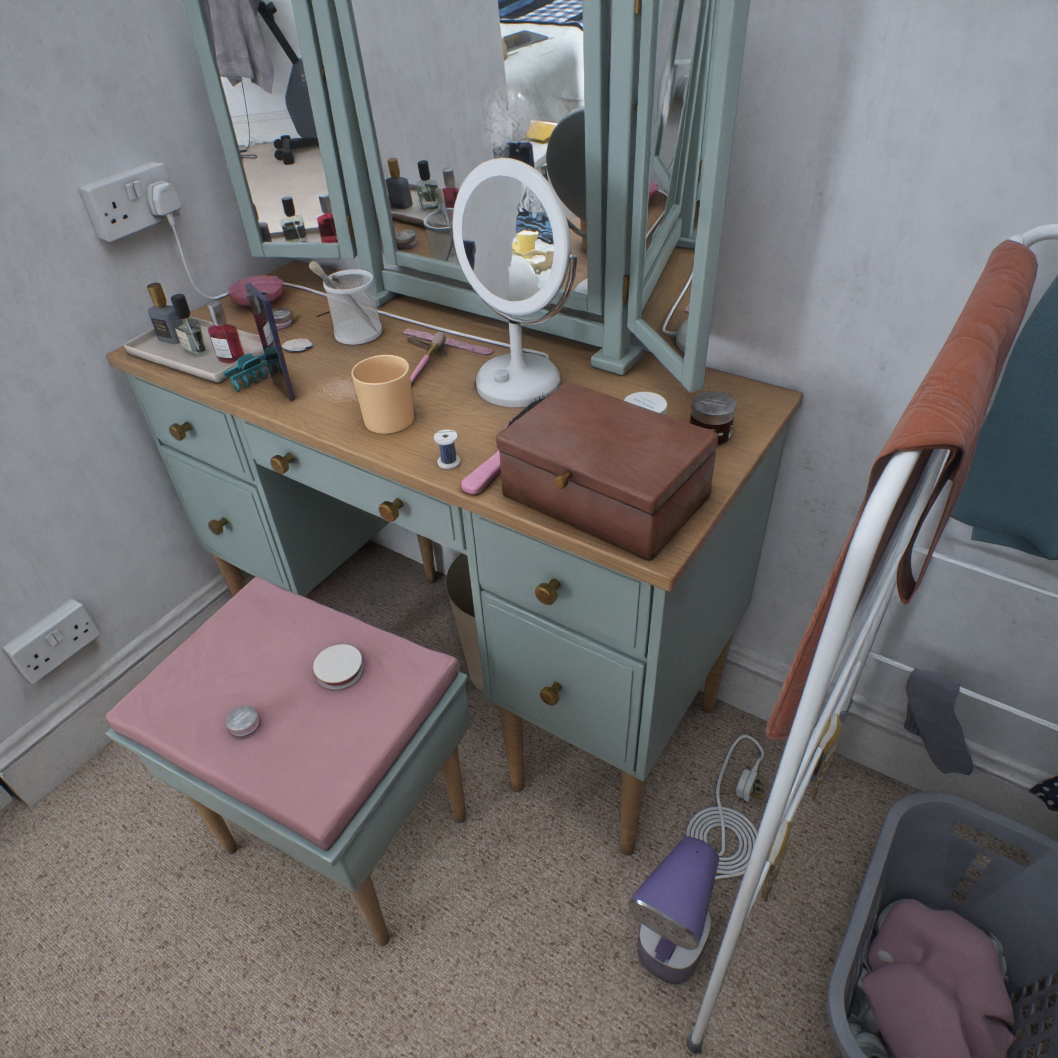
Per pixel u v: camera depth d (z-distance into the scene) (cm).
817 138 95.6
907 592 70.2
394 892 138.6
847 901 133.9
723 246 110.3
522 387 114.9
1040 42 78.8
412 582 196.8
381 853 113.7
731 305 114.8
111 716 113.2
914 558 122.2
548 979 126.8
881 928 122.9
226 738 109.5
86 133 121.9
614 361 120.8
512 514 97.4
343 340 132.2
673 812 147.7
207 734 110.2
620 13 91.7
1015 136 84.5
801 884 136.4
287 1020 123.8
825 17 87.9
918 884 130.7
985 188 88.8
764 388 116.6
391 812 112.7
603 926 132.7
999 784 136.5
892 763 148.3
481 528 104.2
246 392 122.2
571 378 121.0
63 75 116.3
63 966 131.1
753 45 93.5
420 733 113.9
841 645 55.6
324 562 154.1
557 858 142.0
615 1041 119.7
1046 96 81.0
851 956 105.3
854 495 121.7
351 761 106.0
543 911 135.0
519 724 137.0
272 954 131.4
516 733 138.1
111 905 138.7
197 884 141.0
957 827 142.8
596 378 120.7
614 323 117.7
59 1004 126.7
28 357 126.2
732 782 151.8
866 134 92.4
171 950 132.5
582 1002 124.0
